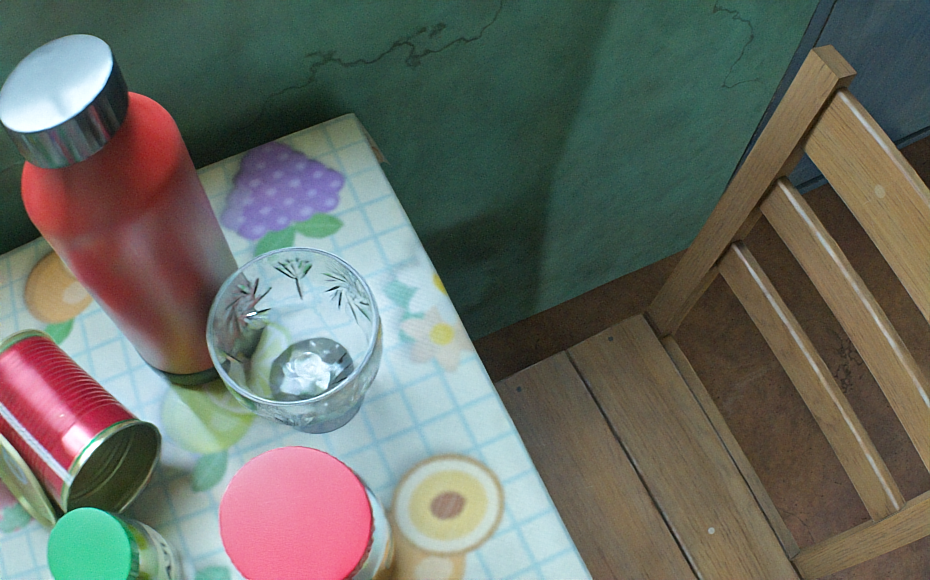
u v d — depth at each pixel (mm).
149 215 350
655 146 1036
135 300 398
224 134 656
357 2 594
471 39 694
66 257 359
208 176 601
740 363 1340
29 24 456
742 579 736
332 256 439
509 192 976
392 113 740
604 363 859
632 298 1404
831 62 513
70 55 308
